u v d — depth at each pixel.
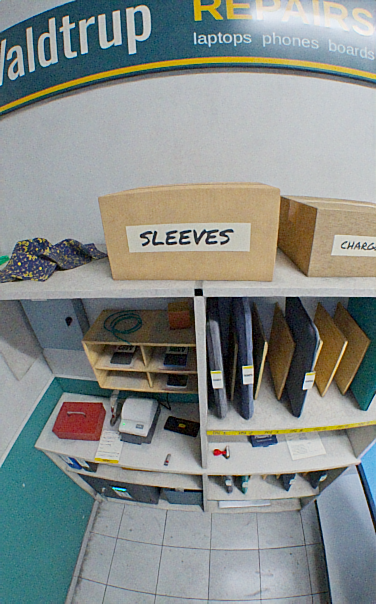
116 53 0.408
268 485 1.056
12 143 0.542
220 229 0.373
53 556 0.774
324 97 0.440
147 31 0.377
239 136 0.522
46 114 0.502
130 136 0.538
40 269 0.496
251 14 0.339
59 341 0.851
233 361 0.638
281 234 0.546
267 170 0.560
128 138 0.541
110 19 0.357
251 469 0.776
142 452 0.861
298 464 0.767
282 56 0.389
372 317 0.546
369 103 0.425
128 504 1.255
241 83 0.450
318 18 0.320
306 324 0.512
